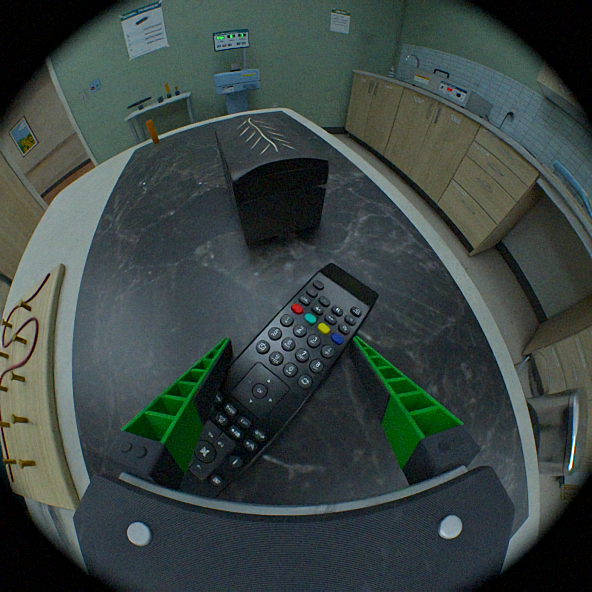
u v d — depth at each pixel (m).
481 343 0.139
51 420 0.082
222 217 0.195
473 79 0.658
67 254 0.181
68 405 0.101
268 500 0.091
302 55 1.119
